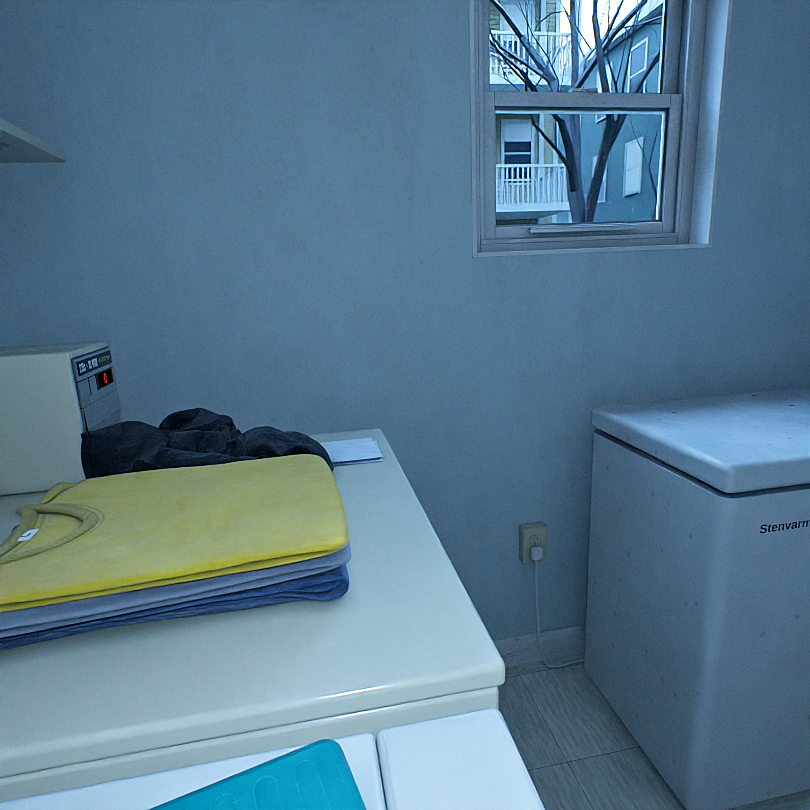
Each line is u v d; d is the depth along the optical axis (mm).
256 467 666
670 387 1553
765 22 1365
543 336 1445
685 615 1097
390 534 620
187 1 1128
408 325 1370
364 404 1395
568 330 1454
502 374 1447
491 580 1587
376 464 854
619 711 1390
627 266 1444
